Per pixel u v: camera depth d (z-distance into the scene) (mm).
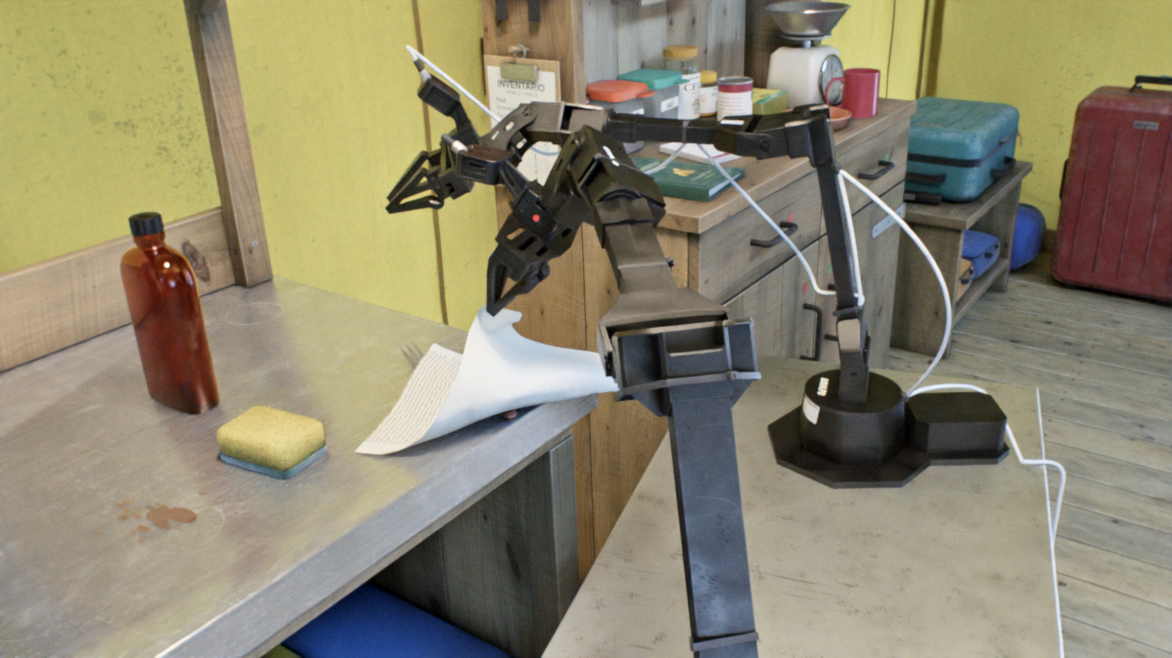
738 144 1167
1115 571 2158
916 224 3007
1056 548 2236
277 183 1564
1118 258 3420
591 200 920
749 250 1836
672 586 1084
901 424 1284
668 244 1710
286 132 1558
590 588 1085
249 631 808
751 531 1169
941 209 2978
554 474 1181
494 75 1774
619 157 942
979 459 1279
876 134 2224
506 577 1321
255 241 1404
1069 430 2696
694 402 679
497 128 1261
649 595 1071
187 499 932
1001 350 3149
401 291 1835
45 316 1216
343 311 1329
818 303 2170
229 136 1336
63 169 1289
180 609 790
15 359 1197
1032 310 3420
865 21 3350
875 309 2492
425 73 1230
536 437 1081
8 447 1029
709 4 2377
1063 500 2403
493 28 1768
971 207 2986
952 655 976
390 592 1500
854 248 1197
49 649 753
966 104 3276
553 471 1178
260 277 1425
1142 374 2974
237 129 1344
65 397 1127
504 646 1378
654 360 696
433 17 1756
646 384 678
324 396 1110
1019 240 3644
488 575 1343
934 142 2972
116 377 1170
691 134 1210
